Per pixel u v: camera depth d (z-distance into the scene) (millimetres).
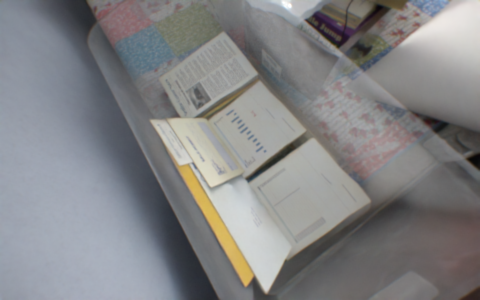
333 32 530
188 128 438
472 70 389
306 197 427
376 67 528
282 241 399
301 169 442
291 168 447
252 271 305
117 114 574
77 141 323
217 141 478
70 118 344
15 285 147
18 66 303
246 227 357
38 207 198
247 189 439
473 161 487
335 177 423
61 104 346
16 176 197
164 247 367
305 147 451
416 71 453
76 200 247
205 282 432
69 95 390
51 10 604
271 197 442
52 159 252
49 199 214
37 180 215
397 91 488
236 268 292
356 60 657
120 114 599
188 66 560
